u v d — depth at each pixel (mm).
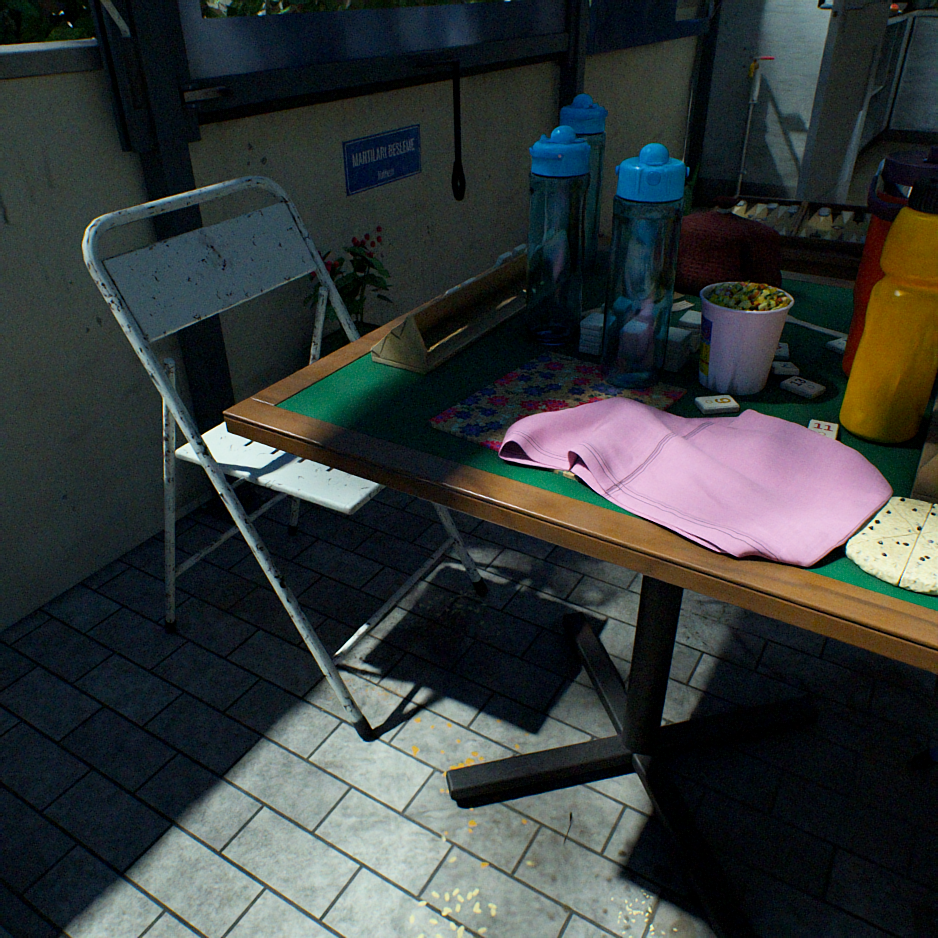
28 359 1539
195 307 1289
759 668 1535
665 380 928
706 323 876
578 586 1748
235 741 1403
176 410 1229
